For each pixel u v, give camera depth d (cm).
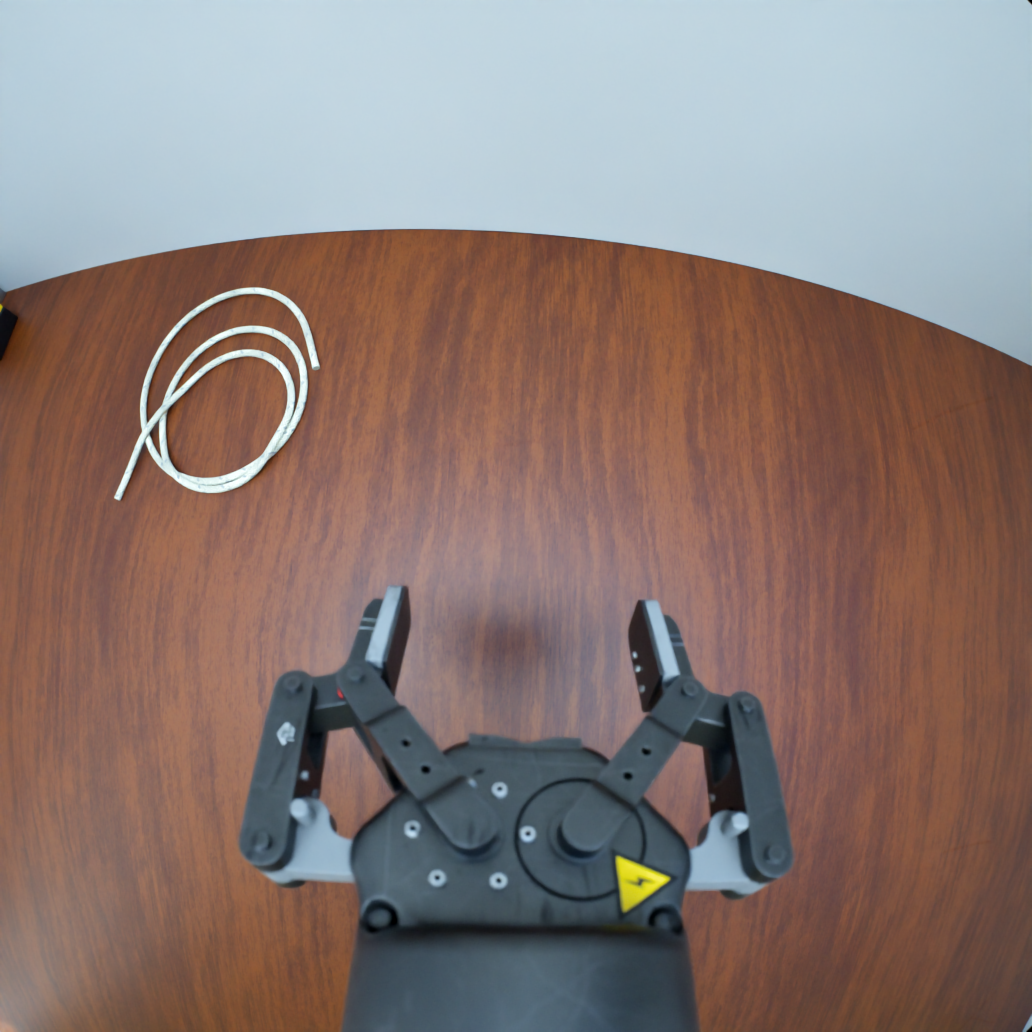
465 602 36.0
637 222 40.0
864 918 30.3
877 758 33.9
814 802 33.2
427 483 37.8
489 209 40.0
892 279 39.3
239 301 40.9
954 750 33.9
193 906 29.4
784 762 33.9
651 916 8.2
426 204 39.4
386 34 22.0
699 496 38.2
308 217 40.3
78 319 40.6
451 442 38.5
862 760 33.9
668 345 41.0
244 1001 27.3
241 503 37.0
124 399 38.6
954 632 36.4
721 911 31.1
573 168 34.4
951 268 34.4
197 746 32.8
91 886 28.5
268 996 27.7
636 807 10.4
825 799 33.2
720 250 42.0
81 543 35.6
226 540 36.3
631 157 32.5
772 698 35.1
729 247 41.3
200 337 40.0
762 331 41.9
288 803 9.6
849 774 33.6
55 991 23.7
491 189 37.5
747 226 37.9
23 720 31.6
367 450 38.2
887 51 16.6
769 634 36.1
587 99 27.3
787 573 37.2
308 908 30.3
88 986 25.0
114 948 27.0
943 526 38.6
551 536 37.2
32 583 34.5
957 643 36.2
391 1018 5.1
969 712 34.7
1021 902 28.7
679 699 13.1
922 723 34.5
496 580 36.4
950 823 32.2
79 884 28.4
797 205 33.7
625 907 8.2
